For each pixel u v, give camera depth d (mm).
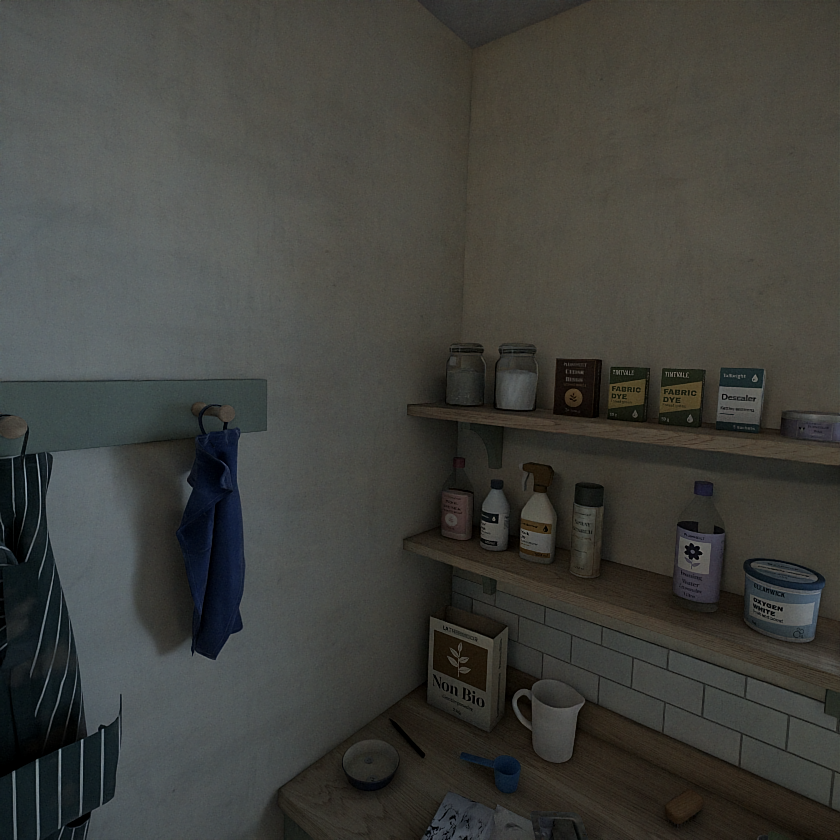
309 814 1082
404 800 1123
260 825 1118
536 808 1114
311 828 1072
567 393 1209
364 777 1170
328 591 1215
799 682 1077
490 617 1524
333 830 1047
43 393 735
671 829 1076
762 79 1066
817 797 1063
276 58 1001
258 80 975
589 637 1341
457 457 1437
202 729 993
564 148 1327
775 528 1089
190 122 885
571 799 1140
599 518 1183
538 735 1255
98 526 824
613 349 1275
